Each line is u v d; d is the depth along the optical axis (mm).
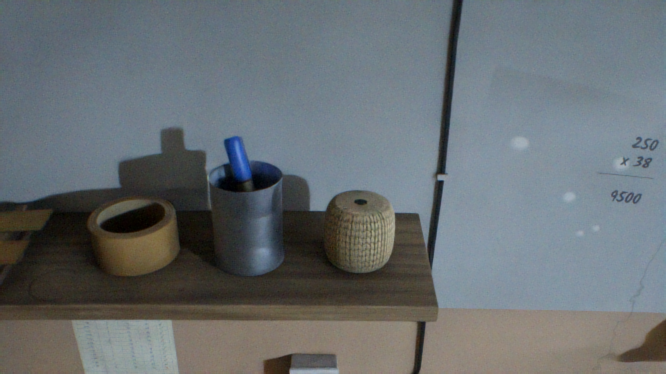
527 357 1024
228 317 681
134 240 671
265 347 969
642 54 726
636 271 933
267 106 738
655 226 886
